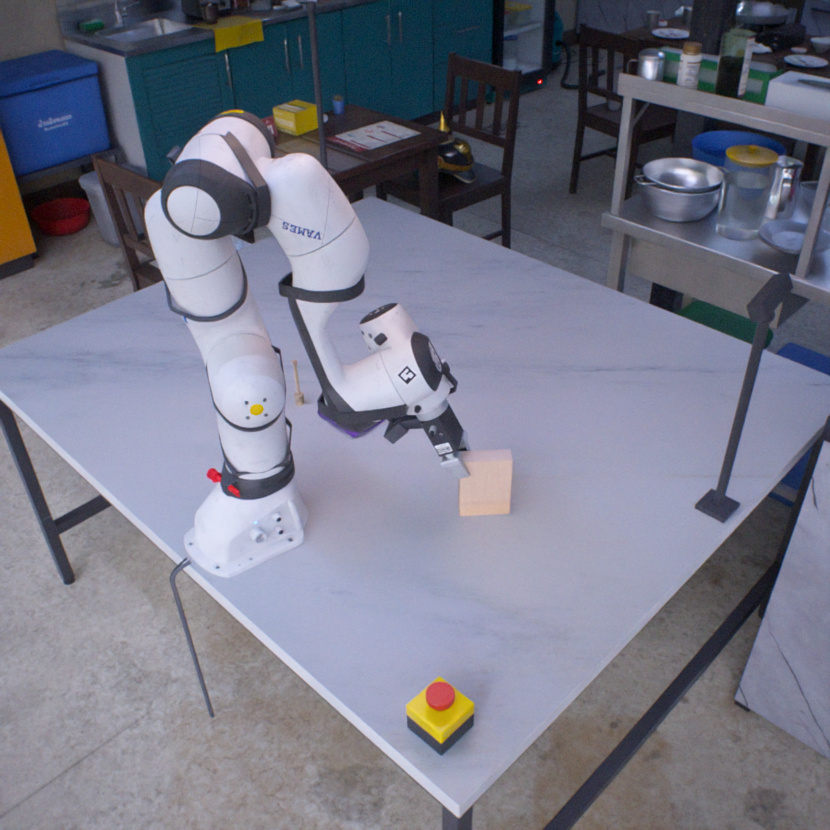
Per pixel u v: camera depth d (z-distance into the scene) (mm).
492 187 3635
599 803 1882
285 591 1408
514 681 1260
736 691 2107
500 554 1467
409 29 5019
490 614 1362
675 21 4687
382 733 1194
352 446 1709
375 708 1227
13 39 4043
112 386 1892
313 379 1900
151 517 1554
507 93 5897
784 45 4150
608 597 1385
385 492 1599
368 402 1270
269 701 2112
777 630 1853
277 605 1384
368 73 4938
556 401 1819
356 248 1140
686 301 2942
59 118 3928
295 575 1436
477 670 1277
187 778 1946
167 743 2020
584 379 1882
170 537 1512
